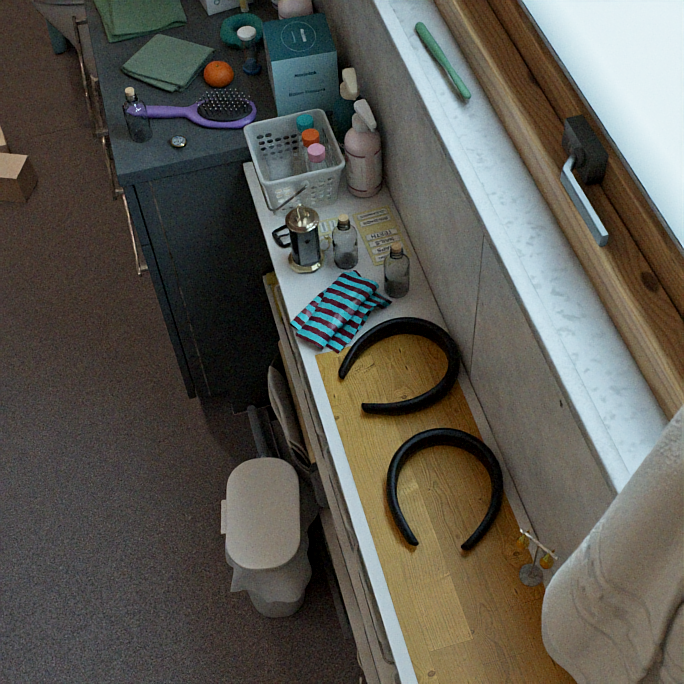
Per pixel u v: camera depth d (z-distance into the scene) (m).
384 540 1.283
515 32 1.273
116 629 2.035
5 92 3.088
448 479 1.331
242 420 2.321
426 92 1.310
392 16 1.412
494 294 1.201
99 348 2.469
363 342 1.446
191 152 1.699
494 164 1.224
